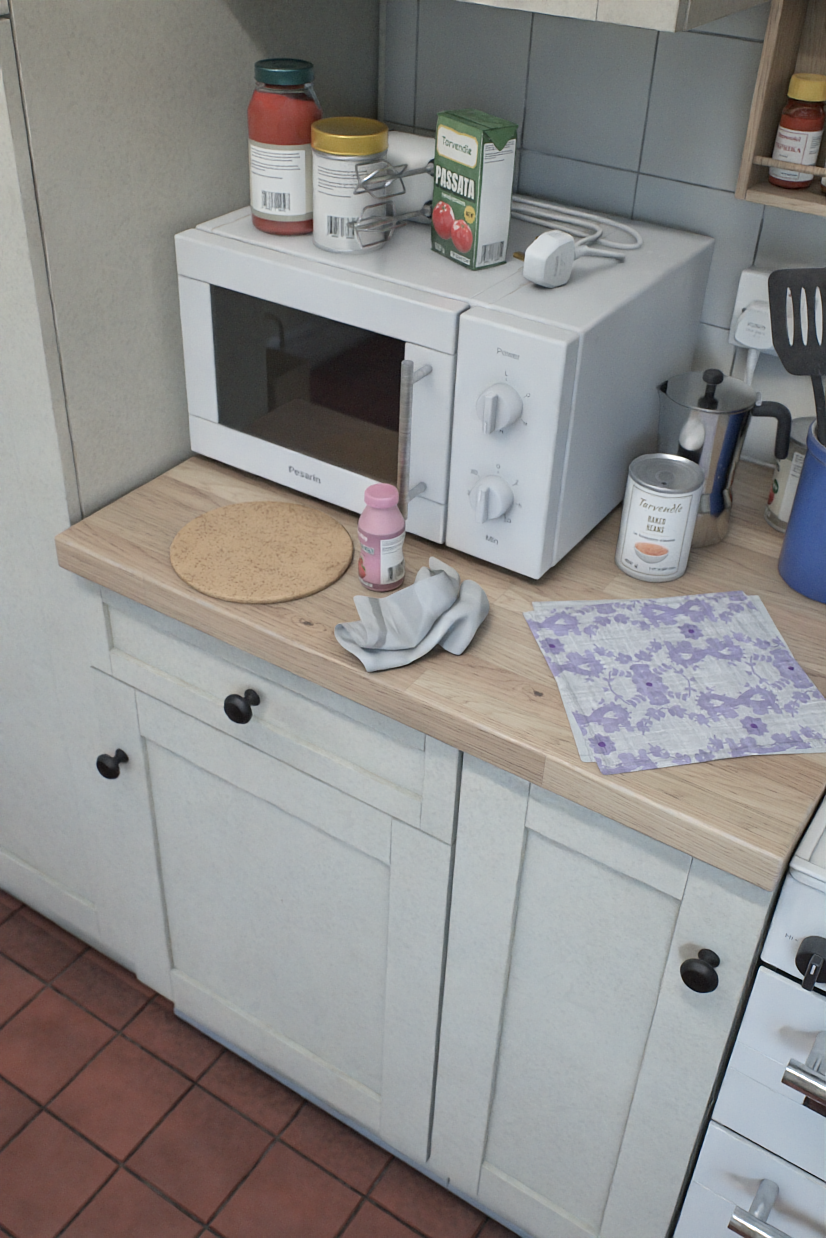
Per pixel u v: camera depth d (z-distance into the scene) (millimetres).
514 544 1205
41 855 1769
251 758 1304
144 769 1440
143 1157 1673
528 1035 1280
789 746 1039
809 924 980
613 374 1186
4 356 1235
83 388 1257
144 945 1664
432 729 1088
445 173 1178
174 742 1374
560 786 1032
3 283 1180
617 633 1164
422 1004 1350
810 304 1090
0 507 1387
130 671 1354
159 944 1638
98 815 1596
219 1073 1783
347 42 1425
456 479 1206
